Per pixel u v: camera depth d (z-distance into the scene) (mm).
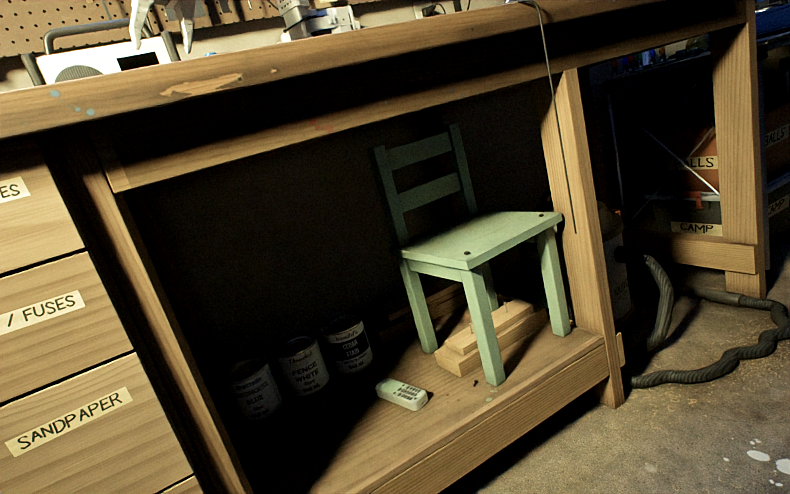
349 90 647
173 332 580
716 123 1215
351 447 852
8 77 934
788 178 1501
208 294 1172
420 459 793
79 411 526
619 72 1772
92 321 520
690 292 1393
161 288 625
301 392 1066
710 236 1363
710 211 1563
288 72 557
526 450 991
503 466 966
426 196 1064
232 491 643
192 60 507
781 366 1028
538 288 1304
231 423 1126
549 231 954
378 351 1194
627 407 1033
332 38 577
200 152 568
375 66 660
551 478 903
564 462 933
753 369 1042
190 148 562
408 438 833
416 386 990
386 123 1342
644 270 1669
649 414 995
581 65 848
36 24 909
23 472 509
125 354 548
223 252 1176
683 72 1956
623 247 1204
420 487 800
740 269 1278
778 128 1469
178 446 583
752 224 1226
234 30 1120
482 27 679
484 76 750
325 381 1094
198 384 605
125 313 552
